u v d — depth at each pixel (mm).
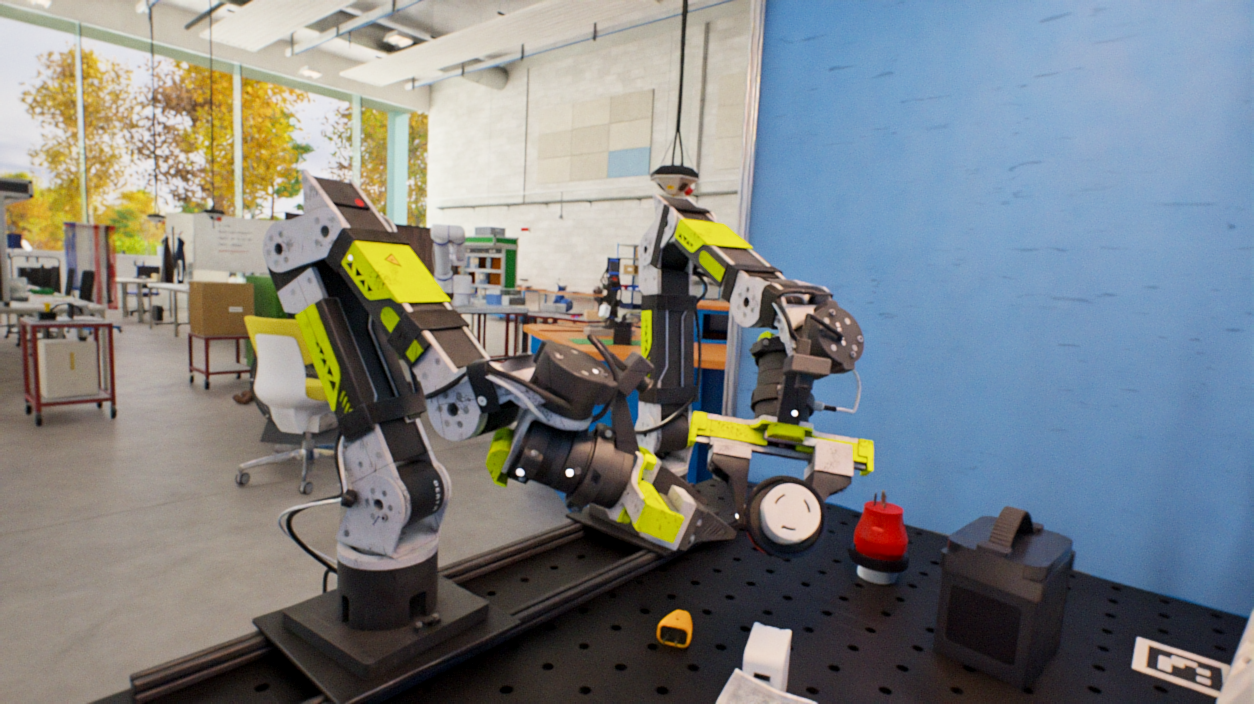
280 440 4351
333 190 611
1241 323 789
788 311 668
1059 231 903
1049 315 917
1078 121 882
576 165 15281
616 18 13559
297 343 3393
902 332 1052
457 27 14519
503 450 530
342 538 611
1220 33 782
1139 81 839
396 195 20250
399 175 20247
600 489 542
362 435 594
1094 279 882
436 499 619
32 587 2319
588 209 15158
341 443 609
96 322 4620
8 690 1769
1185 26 805
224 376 6711
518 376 546
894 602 791
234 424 4785
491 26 11930
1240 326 789
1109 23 854
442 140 18747
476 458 4253
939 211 1005
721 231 831
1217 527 812
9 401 5108
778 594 796
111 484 3403
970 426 997
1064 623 759
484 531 3062
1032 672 635
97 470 3609
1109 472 882
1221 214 792
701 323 3773
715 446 641
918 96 1014
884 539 825
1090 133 874
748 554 911
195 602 2286
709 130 12903
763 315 681
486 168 17513
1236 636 747
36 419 4416
